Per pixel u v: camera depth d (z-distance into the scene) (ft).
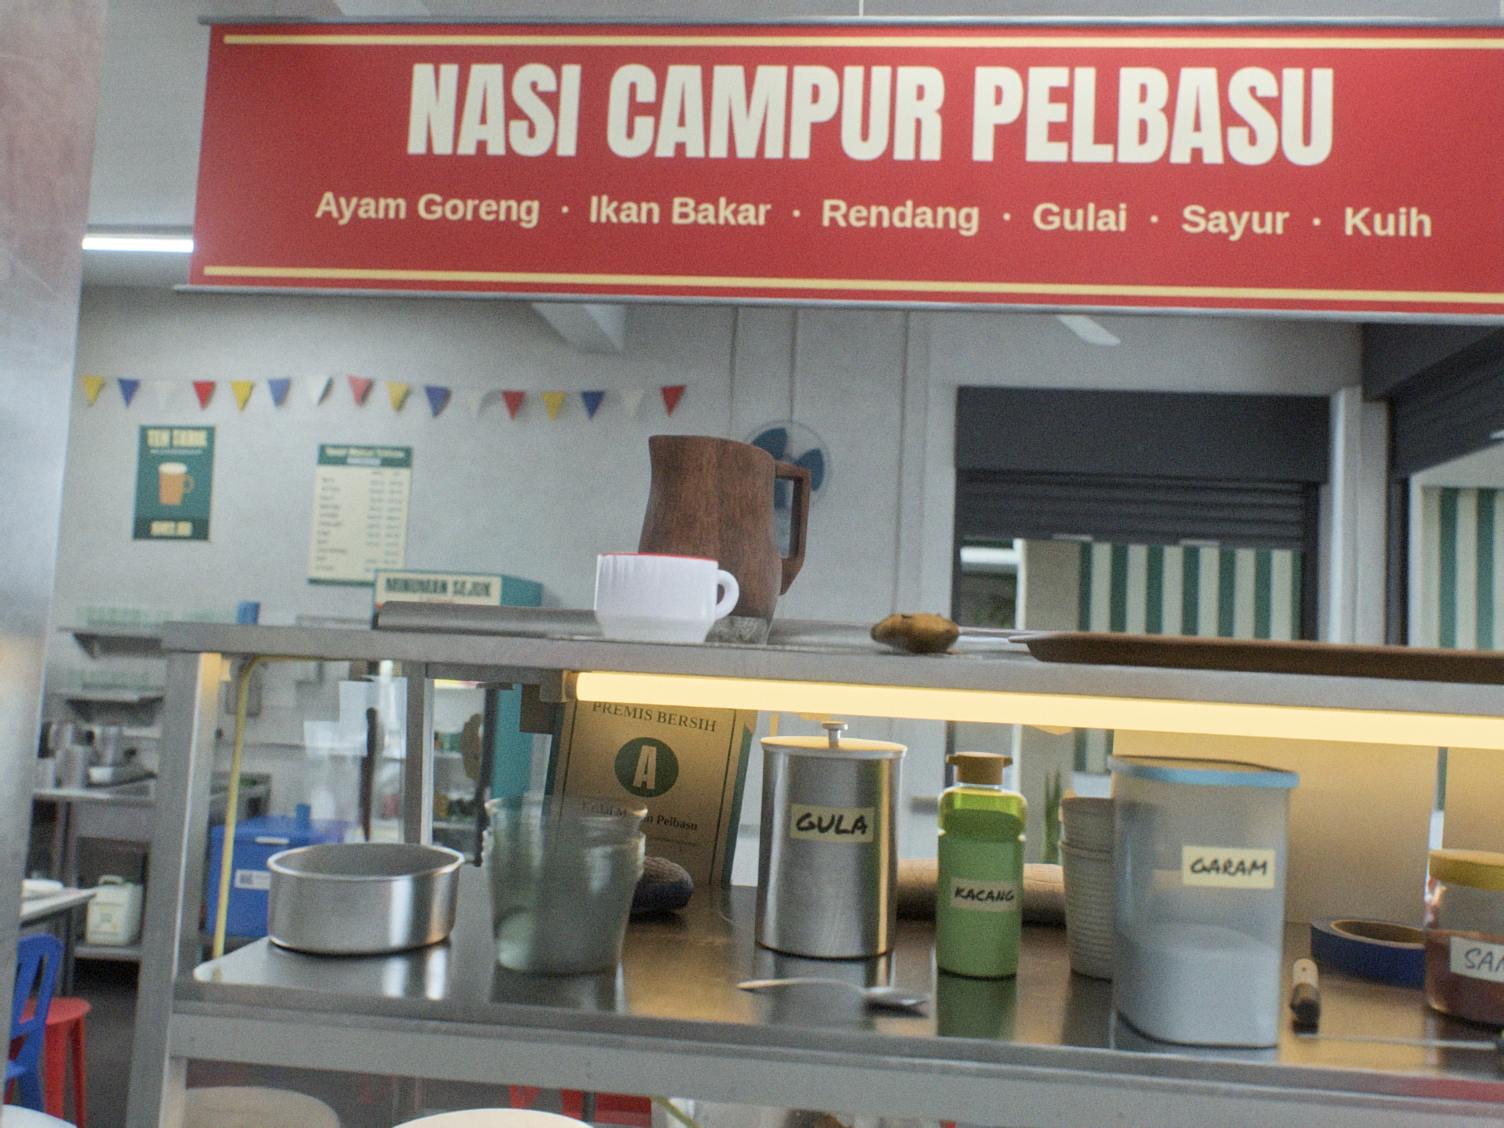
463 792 16.937
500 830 16.814
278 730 18.736
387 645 2.461
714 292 8.101
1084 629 25.401
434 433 18.905
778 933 2.921
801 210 8.094
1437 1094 2.231
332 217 8.386
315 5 8.756
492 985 2.521
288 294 8.348
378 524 18.843
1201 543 17.711
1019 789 24.227
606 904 3.229
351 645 2.468
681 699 3.583
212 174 8.491
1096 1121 2.282
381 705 16.762
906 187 8.043
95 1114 12.585
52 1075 11.214
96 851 18.835
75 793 16.735
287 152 8.455
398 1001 2.416
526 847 18.245
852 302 7.986
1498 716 2.261
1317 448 17.517
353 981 2.501
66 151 2.340
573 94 8.304
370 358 19.099
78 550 19.268
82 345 19.549
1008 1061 2.303
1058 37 8.035
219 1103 13.035
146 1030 2.456
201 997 2.452
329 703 18.700
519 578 17.207
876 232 8.036
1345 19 7.849
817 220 8.079
